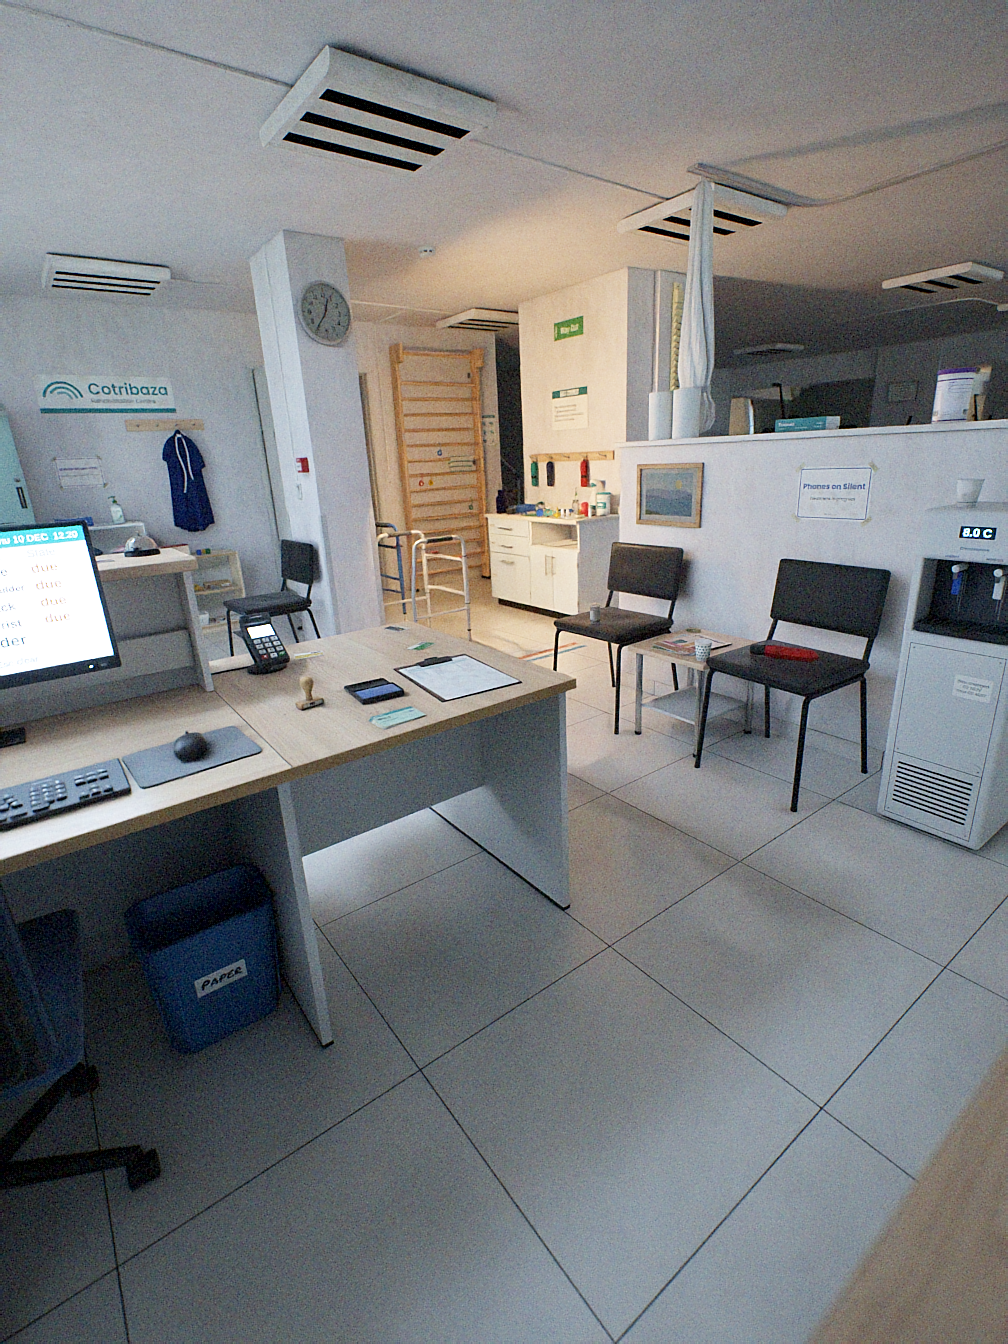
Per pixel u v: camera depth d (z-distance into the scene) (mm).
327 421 3824
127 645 1637
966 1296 311
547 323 5209
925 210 3652
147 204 3046
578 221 3555
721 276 4875
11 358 4484
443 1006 1618
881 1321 304
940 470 2264
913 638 2094
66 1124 1370
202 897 1625
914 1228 339
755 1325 1006
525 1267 1092
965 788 2071
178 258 3844
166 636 1687
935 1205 348
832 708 2780
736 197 3184
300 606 4084
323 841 1835
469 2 1796
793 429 2647
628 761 2836
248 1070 1472
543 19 1881
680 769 2744
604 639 3064
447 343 6390
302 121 2230
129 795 1186
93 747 1402
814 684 2276
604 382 4877
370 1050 1507
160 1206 1209
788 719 2961
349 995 1666
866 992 1598
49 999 1098
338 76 1982
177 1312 1055
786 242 4117
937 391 2238
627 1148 1269
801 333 7676
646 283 4617
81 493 4895
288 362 3789
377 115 2216
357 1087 1420
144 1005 1666
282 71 2068
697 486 3051
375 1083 1427
